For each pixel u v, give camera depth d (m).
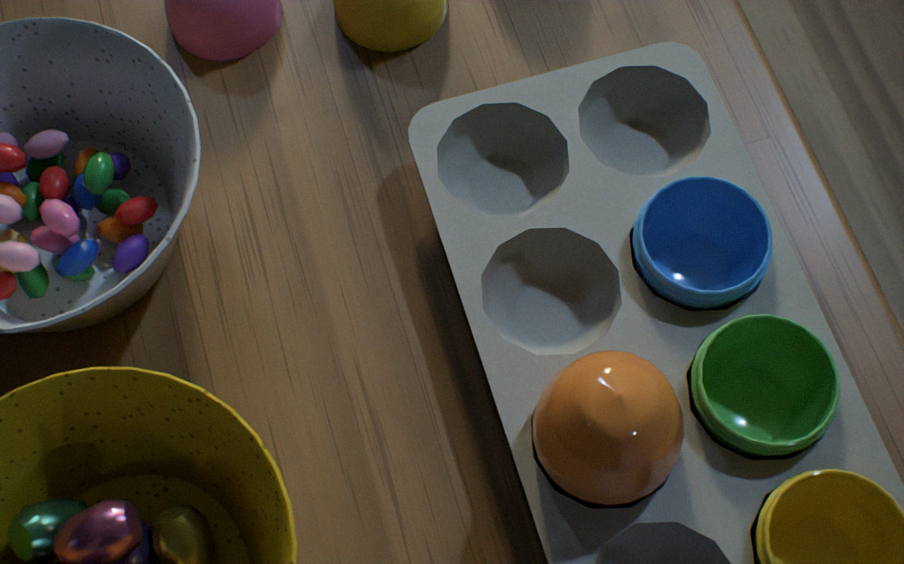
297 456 0.349
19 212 0.352
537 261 0.364
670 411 0.298
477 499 0.342
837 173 1.451
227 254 0.377
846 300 0.364
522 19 0.411
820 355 0.328
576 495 0.314
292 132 0.395
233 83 0.404
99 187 0.355
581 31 0.408
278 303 0.369
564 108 0.371
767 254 0.337
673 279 0.364
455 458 0.347
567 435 0.298
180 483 0.342
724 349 0.345
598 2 0.413
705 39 0.405
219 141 0.394
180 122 0.352
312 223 0.381
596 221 0.354
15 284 0.351
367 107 0.398
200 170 0.390
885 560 0.318
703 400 0.320
